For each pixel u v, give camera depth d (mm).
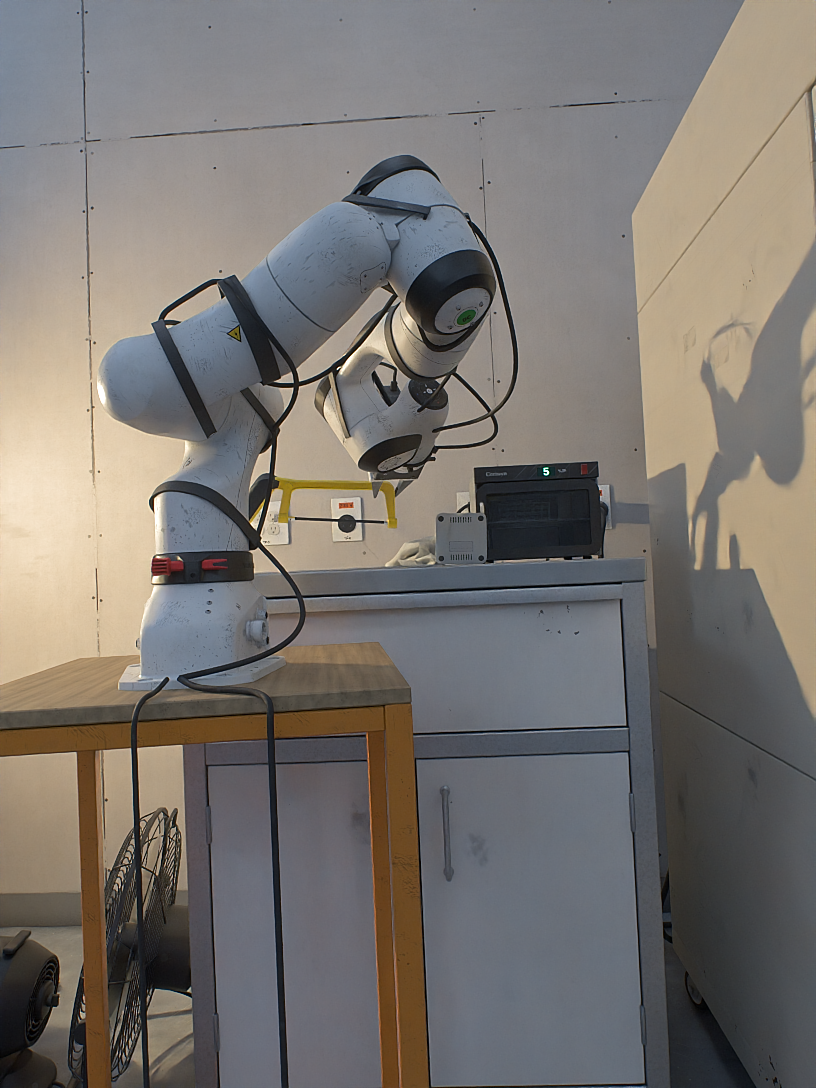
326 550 2180
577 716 1191
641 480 2144
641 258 1693
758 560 1136
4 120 2273
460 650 1204
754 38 1059
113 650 2198
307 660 934
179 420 830
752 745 1192
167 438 2214
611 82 2190
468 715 1199
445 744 1196
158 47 2258
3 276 2255
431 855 1194
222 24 2251
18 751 650
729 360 1211
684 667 1521
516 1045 1177
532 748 1189
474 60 2211
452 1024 1183
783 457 1036
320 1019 1193
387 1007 1096
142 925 620
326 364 2199
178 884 2165
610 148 2183
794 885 1061
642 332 1713
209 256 2228
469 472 2168
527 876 1186
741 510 1192
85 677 861
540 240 2182
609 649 1193
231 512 862
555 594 1178
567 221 2181
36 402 2236
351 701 683
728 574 1260
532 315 2176
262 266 788
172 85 2252
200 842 1208
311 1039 1193
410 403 1141
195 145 2242
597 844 1183
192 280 2227
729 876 1318
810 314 942
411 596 1189
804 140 933
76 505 2219
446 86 2212
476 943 1186
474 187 2198
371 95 2222
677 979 1757
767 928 1162
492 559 1474
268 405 936
